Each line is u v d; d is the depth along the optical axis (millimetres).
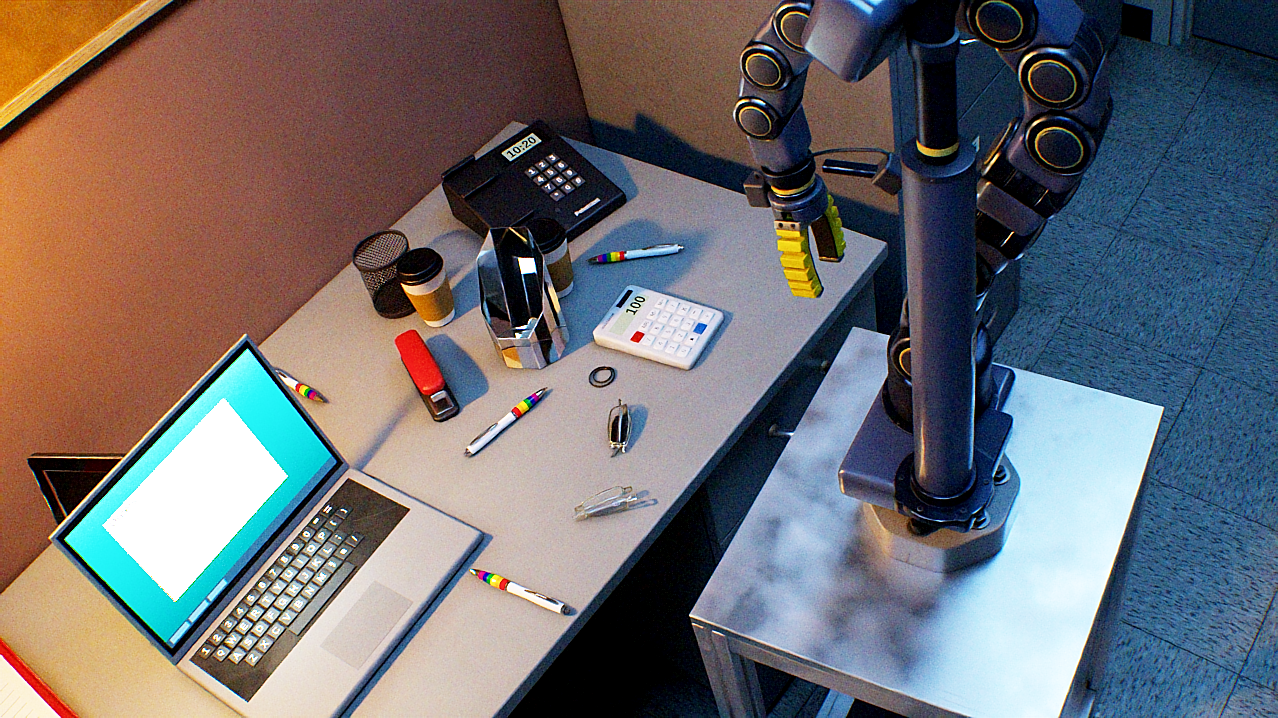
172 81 1455
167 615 1330
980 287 970
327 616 1352
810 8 864
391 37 1719
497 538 1403
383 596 1357
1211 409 2203
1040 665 1134
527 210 1731
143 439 1298
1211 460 2127
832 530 1290
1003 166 879
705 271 1643
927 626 1189
